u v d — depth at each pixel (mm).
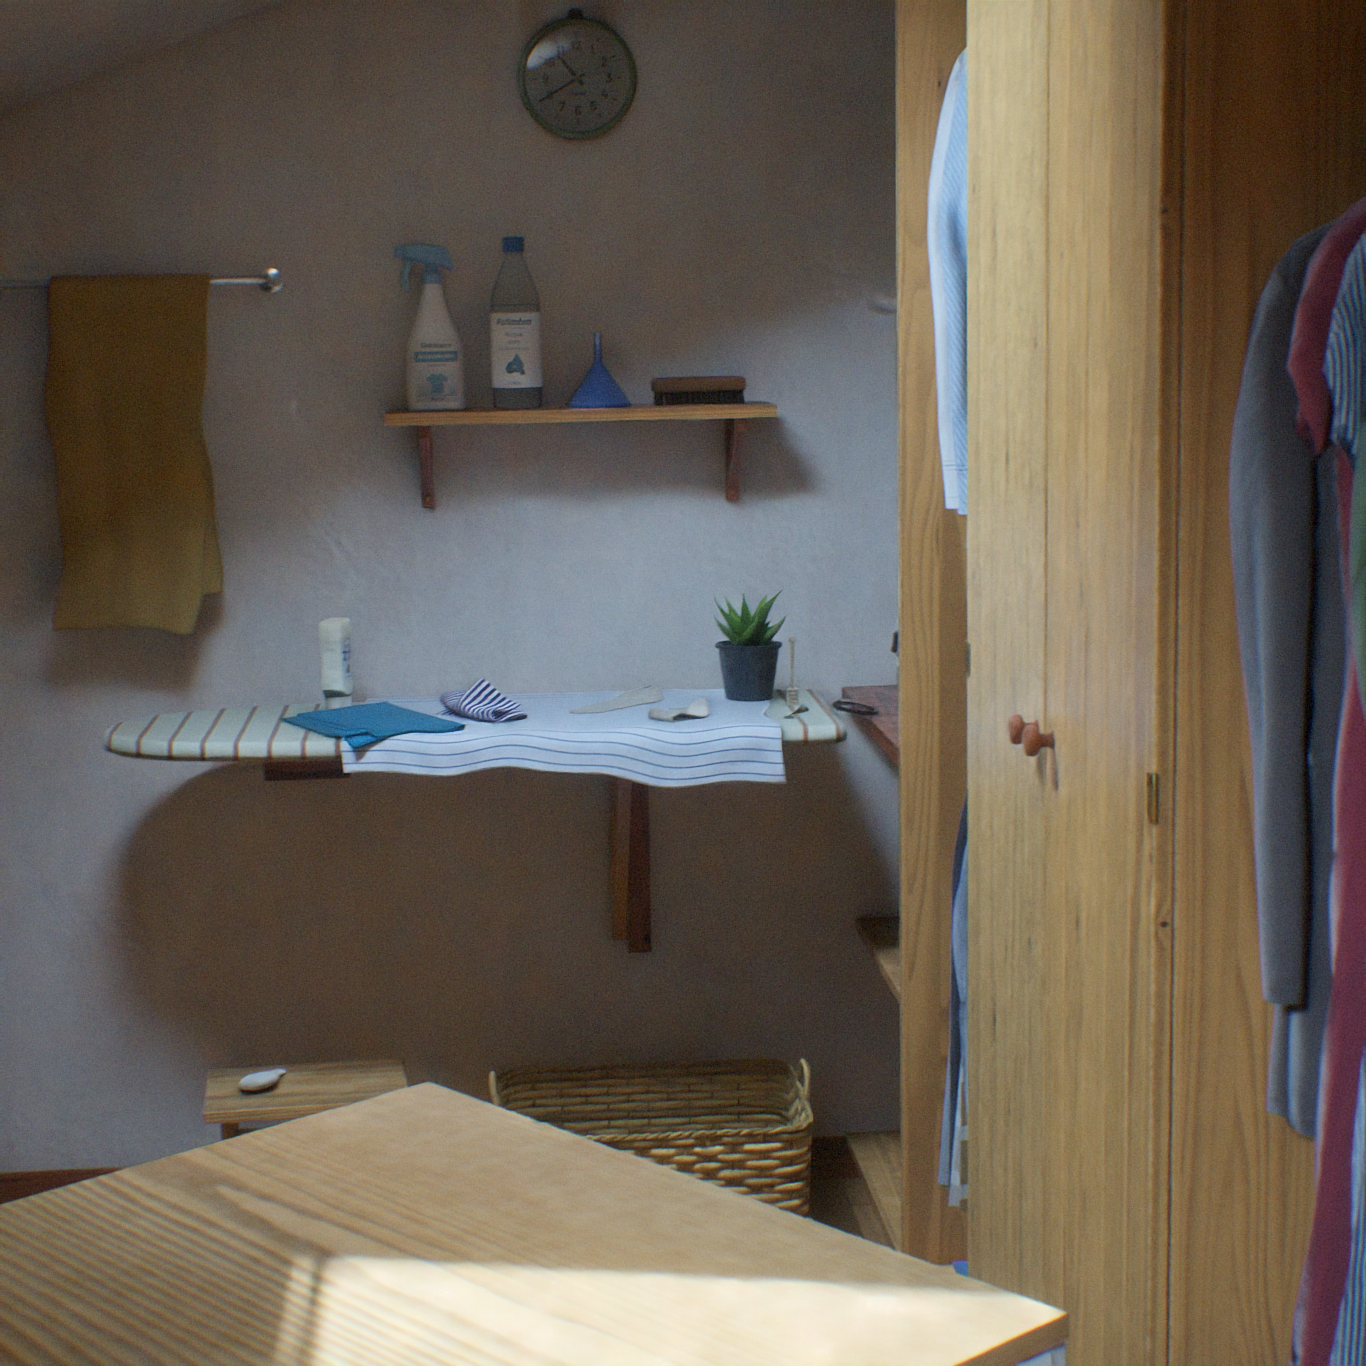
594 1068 4148
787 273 4046
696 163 4009
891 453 4103
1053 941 2529
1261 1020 2166
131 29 3618
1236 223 2061
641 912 4154
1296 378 1888
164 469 3907
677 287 4036
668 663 4126
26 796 4075
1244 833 2139
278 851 4122
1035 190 2506
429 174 3979
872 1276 1864
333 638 3892
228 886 4124
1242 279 2068
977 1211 2981
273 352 4001
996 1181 2858
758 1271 1878
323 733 3718
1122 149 2167
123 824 4095
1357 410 1795
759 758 3706
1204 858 2140
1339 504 1909
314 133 3955
